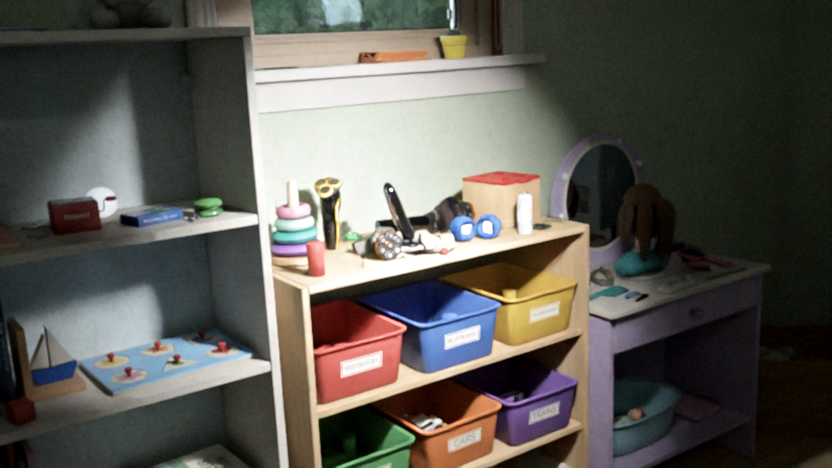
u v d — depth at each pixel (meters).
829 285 3.087
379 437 2.004
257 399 1.773
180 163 1.809
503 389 2.384
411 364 1.924
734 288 2.446
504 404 2.047
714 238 2.984
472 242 1.957
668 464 2.619
